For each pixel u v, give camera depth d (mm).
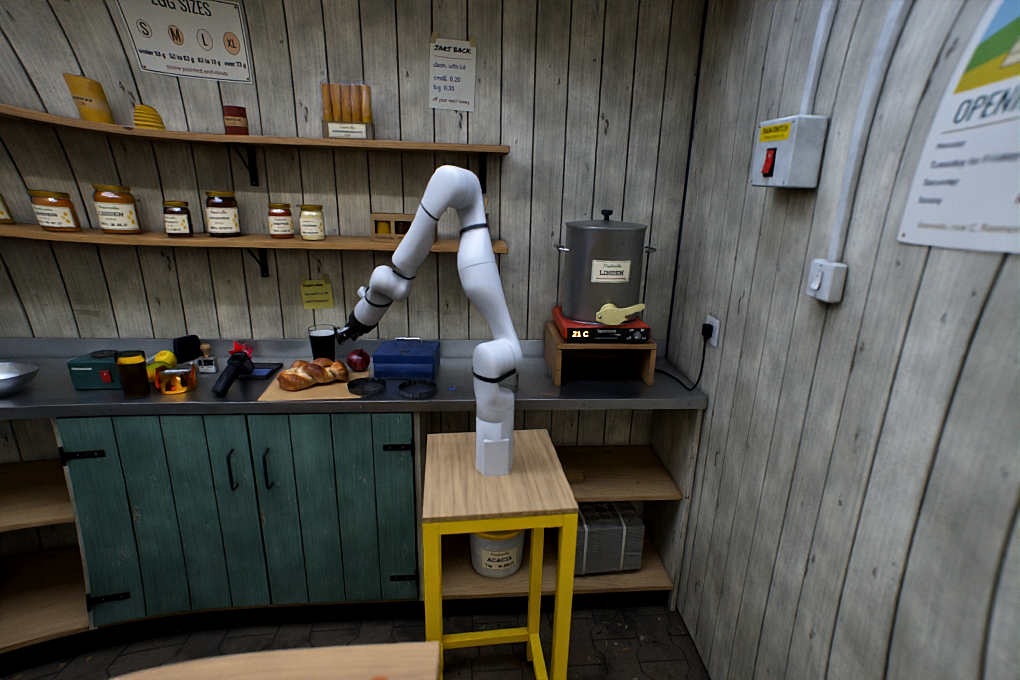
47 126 1743
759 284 1450
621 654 1846
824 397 1178
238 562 1787
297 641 1862
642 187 1946
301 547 1789
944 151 893
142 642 1883
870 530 1040
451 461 1379
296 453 1685
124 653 1856
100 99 1637
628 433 2245
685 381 1897
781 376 1344
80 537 1725
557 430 2213
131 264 1873
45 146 1757
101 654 1865
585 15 1764
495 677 1749
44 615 1880
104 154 1770
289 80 1744
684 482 1901
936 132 910
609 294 1752
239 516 1736
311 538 1781
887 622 1014
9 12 1673
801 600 1257
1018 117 811
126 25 1677
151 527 1719
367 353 1903
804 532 1247
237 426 1644
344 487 1738
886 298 998
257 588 1823
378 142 1639
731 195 1606
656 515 2193
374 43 1735
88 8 1668
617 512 2048
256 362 1925
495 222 1936
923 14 970
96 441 1618
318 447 1686
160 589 1788
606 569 2025
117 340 1939
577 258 1759
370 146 1640
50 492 1854
